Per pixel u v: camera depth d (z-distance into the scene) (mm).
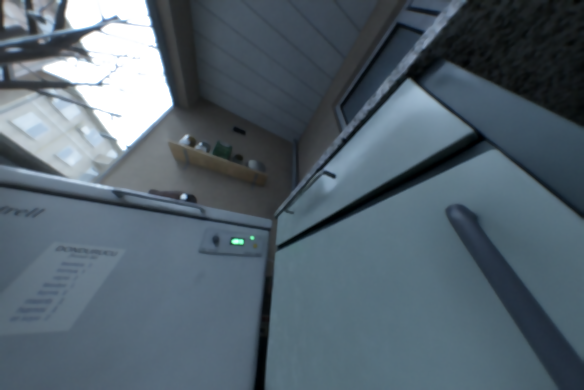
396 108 201
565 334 74
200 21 1243
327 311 229
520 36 166
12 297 303
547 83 206
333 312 217
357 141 261
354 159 257
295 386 257
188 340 401
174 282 441
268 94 1737
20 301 306
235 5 1171
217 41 1348
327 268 253
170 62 1229
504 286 72
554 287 79
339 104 1443
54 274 341
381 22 1044
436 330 115
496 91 126
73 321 326
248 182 1524
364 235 199
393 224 167
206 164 1296
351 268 206
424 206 143
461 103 147
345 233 234
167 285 430
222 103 1825
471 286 105
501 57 182
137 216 468
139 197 489
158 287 418
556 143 96
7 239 332
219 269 516
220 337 436
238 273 541
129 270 405
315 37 1327
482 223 107
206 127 1579
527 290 69
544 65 189
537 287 83
